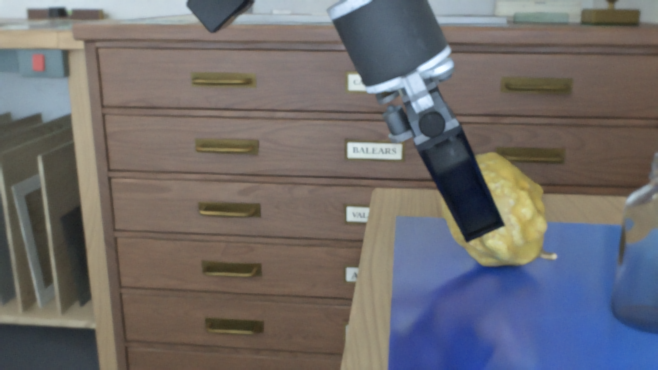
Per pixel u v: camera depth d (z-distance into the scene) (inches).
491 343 13.22
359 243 50.14
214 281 52.40
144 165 50.22
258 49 47.30
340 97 47.06
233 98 47.95
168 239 51.95
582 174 46.72
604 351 12.94
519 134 46.40
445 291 15.54
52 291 66.39
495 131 46.53
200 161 49.63
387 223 20.28
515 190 15.63
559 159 45.24
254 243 51.19
